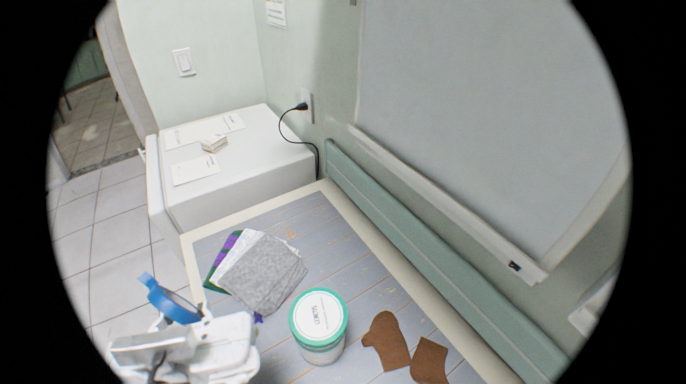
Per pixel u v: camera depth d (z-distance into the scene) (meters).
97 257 1.508
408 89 0.415
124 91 2.024
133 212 1.830
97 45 4.010
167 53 0.989
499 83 0.286
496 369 0.484
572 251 0.328
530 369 0.410
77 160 2.349
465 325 0.561
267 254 0.640
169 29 0.942
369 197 0.718
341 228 0.776
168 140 1.013
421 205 0.592
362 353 0.519
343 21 0.593
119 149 2.492
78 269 1.418
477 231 0.375
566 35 0.206
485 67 0.294
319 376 0.484
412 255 0.634
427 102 0.391
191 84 1.115
